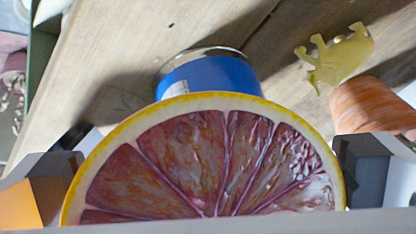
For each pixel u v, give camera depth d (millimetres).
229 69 310
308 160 95
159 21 291
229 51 328
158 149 86
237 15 304
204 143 88
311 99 438
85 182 83
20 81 1217
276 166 93
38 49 668
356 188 95
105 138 83
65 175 94
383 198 96
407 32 375
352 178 99
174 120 86
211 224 58
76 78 321
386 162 92
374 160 92
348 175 101
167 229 57
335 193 99
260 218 59
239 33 322
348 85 415
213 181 90
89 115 367
